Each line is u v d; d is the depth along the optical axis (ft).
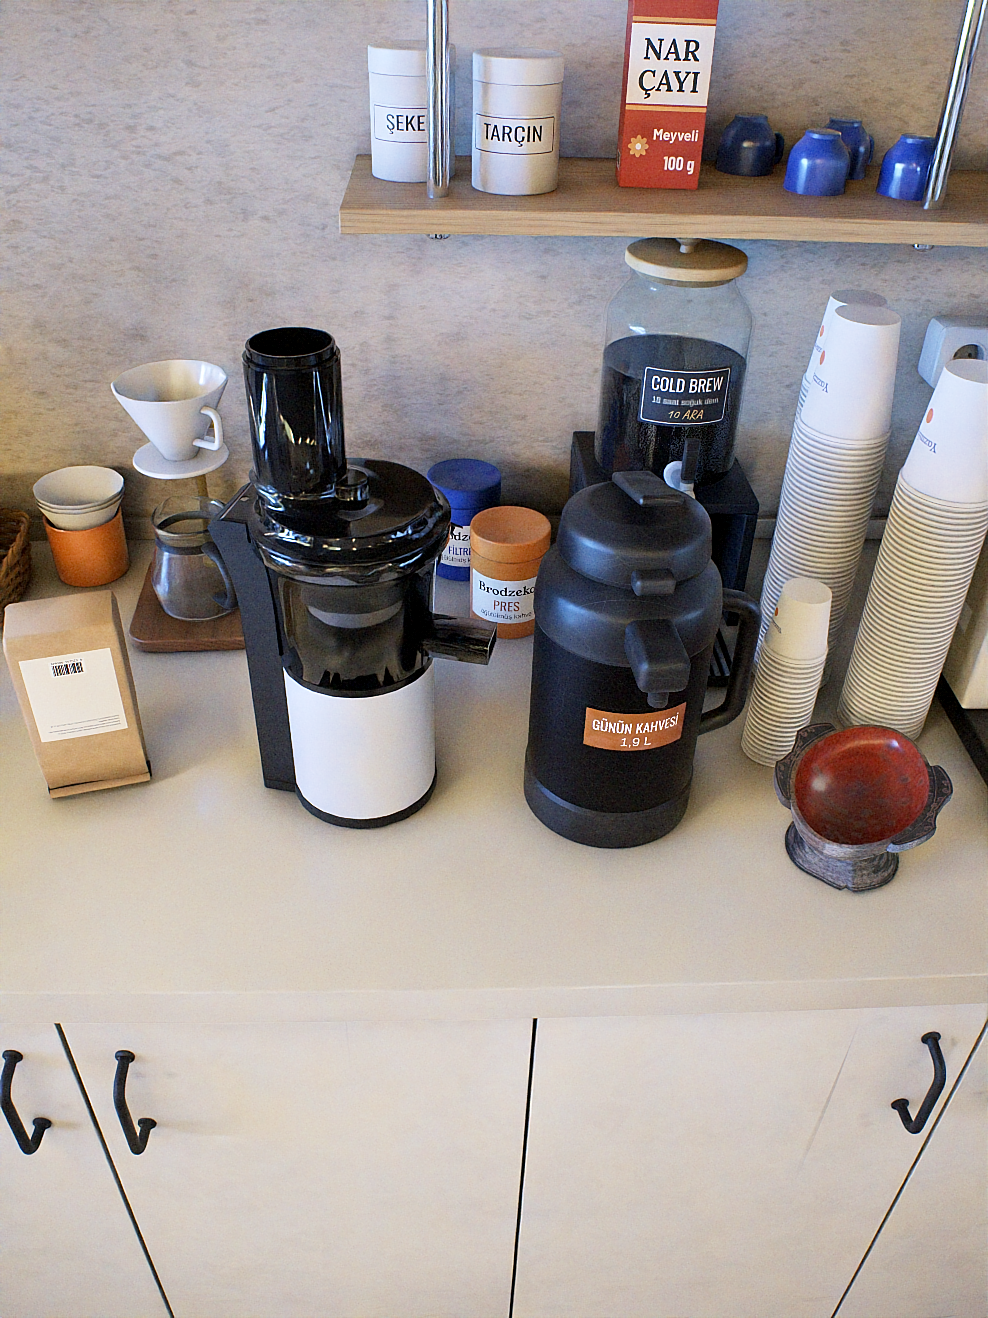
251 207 3.908
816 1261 4.028
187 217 3.919
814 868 3.164
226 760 3.525
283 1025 3.000
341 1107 3.256
